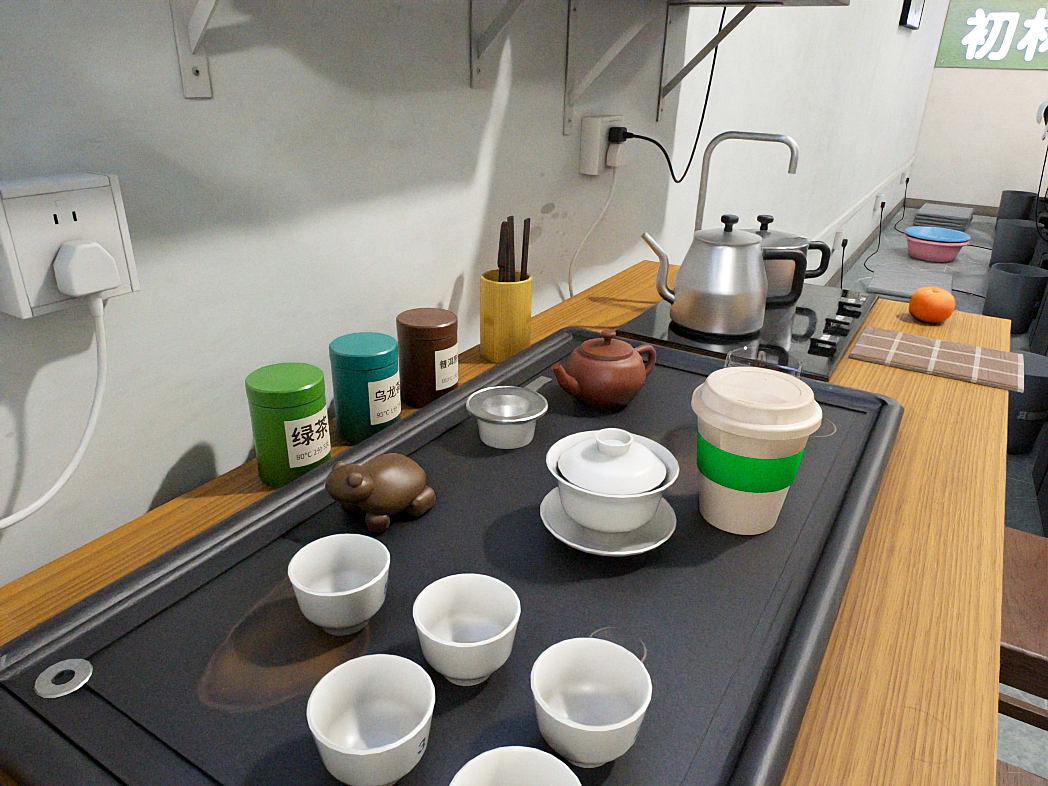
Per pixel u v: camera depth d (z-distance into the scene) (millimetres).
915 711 450
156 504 661
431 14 813
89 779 357
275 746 388
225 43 612
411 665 383
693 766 386
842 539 552
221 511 625
